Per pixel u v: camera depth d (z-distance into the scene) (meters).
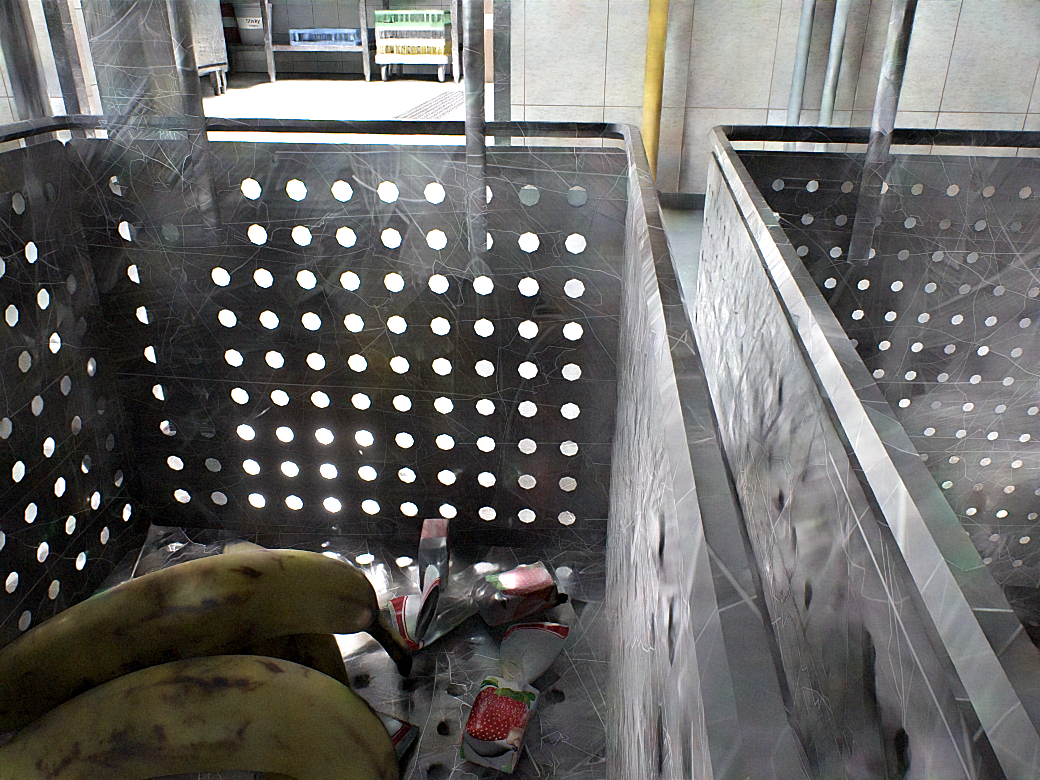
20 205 2.263
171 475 0.499
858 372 0.126
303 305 0.443
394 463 0.480
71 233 0.426
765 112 2.125
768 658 0.071
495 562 0.484
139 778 0.295
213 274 1.694
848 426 0.116
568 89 2.155
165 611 0.317
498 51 2.133
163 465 0.497
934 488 0.096
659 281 0.167
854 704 0.114
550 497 0.480
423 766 0.355
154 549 0.495
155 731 0.288
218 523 0.512
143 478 0.502
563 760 0.358
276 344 0.454
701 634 0.077
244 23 5.700
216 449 0.488
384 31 6.184
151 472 0.500
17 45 0.606
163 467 0.497
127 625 0.316
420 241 0.421
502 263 0.422
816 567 0.140
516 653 0.402
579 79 2.142
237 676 0.294
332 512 0.501
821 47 2.045
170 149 0.413
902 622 0.098
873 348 0.419
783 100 2.108
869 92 2.077
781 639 0.164
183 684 0.294
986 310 0.403
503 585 0.437
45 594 0.417
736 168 0.282
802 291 0.161
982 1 1.964
